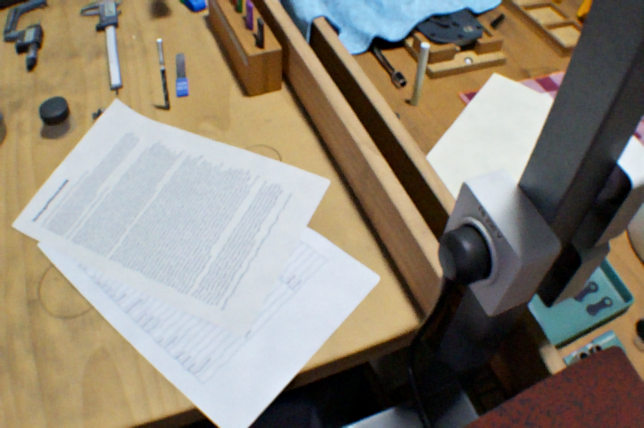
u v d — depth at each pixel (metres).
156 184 0.605
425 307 0.515
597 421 0.154
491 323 0.455
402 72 0.821
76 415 0.440
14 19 0.794
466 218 0.376
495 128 0.751
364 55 0.842
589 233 0.383
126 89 0.708
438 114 0.766
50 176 0.597
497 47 0.840
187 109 0.687
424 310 0.519
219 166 0.626
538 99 0.799
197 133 0.661
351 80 0.707
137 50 0.763
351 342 0.505
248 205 0.595
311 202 0.603
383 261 0.562
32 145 0.638
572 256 0.423
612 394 0.161
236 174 0.619
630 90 0.263
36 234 0.553
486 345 0.500
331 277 0.546
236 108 0.692
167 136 0.654
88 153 0.628
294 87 0.711
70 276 0.524
